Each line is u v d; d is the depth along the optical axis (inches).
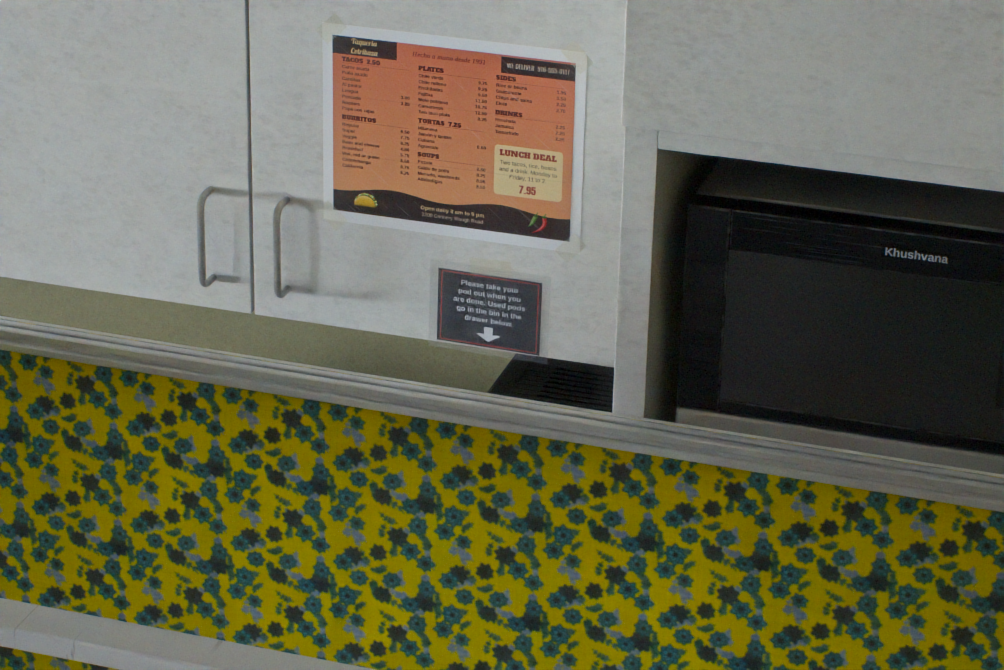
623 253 89.05
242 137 105.47
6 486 89.55
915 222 87.78
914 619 80.58
